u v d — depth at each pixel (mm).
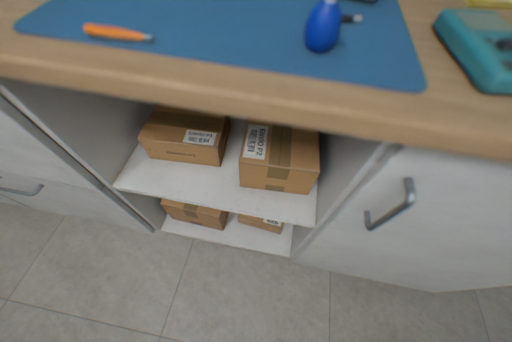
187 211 803
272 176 529
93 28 231
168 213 880
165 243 985
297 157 509
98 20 257
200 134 572
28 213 1032
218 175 612
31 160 489
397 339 832
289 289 908
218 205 565
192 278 915
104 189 587
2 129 393
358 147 352
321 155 622
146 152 607
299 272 943
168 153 597
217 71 220
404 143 213
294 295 897
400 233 443
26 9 270
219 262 952
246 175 539
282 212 562
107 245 971
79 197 660
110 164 564
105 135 531
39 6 275
